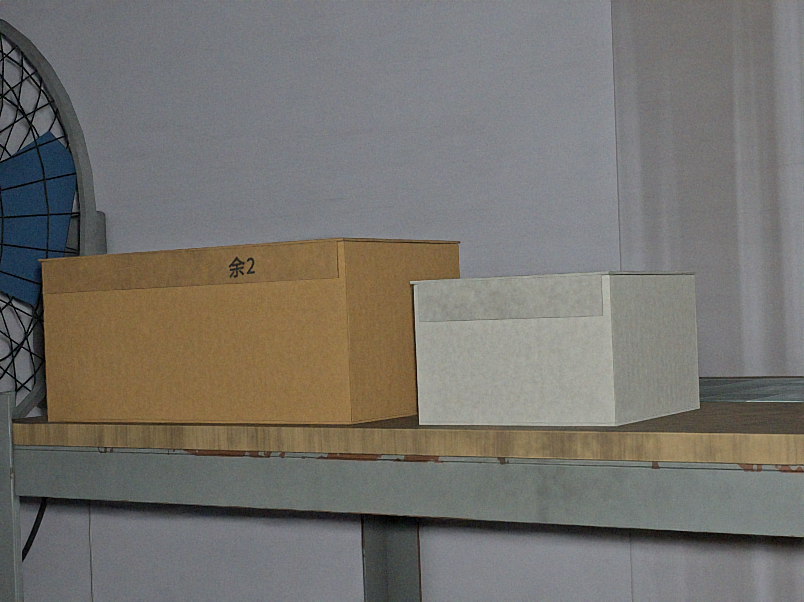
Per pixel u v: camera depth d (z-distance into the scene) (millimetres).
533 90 1392
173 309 985
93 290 1019
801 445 734
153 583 1671
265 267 940
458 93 1437
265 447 921
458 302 870
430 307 880
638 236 1336
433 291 879
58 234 1450
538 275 843
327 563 1535
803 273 1253
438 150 1451
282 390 938
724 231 1291
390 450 869
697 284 1306
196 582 1635
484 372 865
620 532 1351
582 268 1367
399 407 956
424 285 882
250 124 1580
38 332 1722
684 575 1318
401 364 959
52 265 1040
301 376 930
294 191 1550
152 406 996
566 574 1383
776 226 1265
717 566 1301
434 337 882
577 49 1366
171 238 1646
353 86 1506
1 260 1490
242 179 1588
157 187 1656
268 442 919
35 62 1461
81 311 1029
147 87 1661
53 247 1452
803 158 1251
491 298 859
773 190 1266
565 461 806
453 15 1439
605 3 1349
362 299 925
